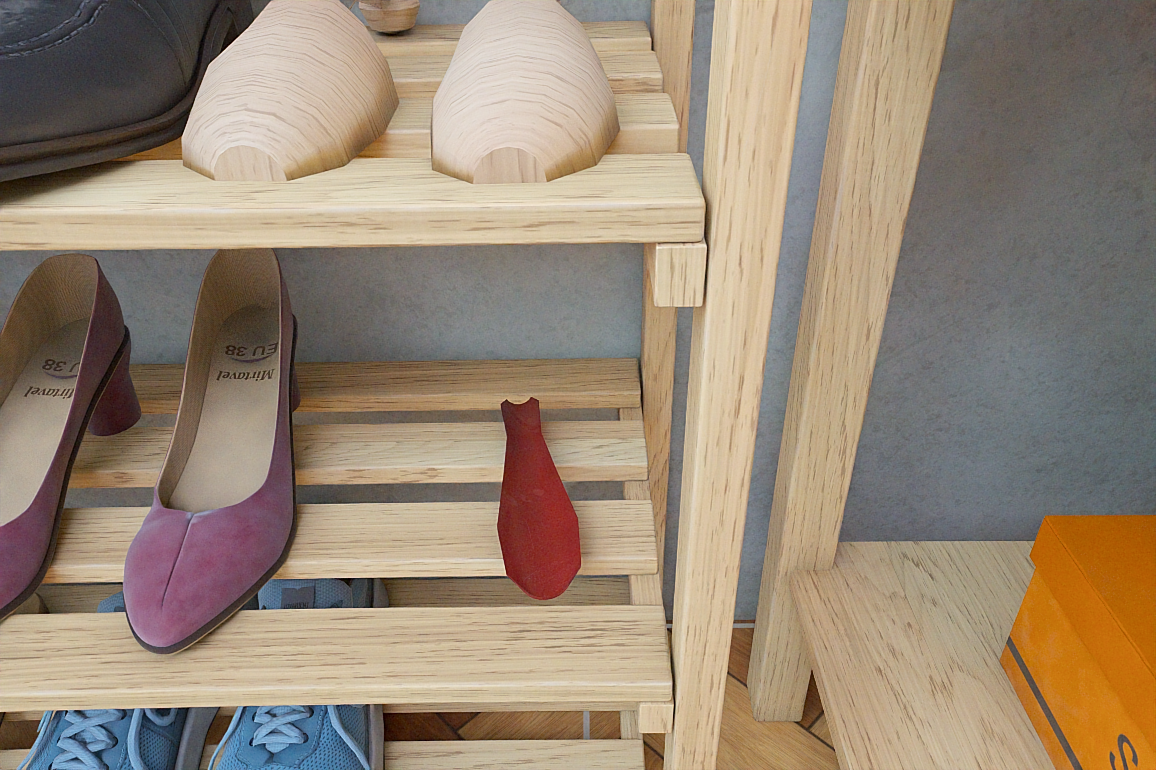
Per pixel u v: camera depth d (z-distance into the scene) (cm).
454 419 67.1
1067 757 46.8
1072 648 46.0
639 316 61.8
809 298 51.2
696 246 26.5
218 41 39.5
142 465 52.8
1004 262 59.3
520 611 42.3
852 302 48.8
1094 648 43.5
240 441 50.0
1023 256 59.0
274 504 46.1
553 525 46.7
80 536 47.6
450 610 42.5
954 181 56.1
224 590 41.7
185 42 34.4
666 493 65.4
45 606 72.5
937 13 40.3
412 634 41.3
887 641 55.5
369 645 40.8
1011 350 63.3
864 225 46.2
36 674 39.9
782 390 65.4
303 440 54.6
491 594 73.9
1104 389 65.2
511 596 73.7
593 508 48.6
